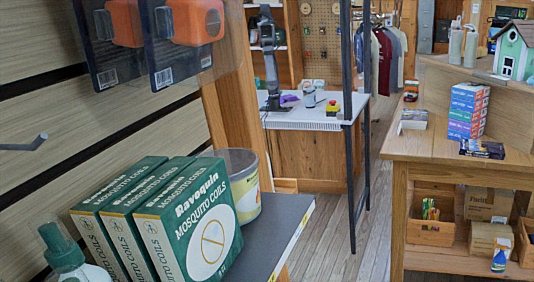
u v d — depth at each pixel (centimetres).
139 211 31.3
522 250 218.0
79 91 32.4
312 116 197.8
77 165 33.3
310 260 242.7
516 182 177.0
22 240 28.6
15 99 26.6
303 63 276.6
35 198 29.4
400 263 214.5
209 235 39.4
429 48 879.0
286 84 285.4
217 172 39.6
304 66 278.0
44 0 27.5
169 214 32.1
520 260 220.7
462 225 252.9
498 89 175.0
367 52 219.6
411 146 175.9
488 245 219.8
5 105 25.9
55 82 30.0
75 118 32.4
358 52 348.3
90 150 35.9
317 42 266.0
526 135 172.1
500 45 168.3
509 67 169.2
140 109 40.7
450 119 179.3
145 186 34.9
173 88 45.9
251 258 46.4
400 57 402.3
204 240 38.5
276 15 256.6
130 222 31.8
